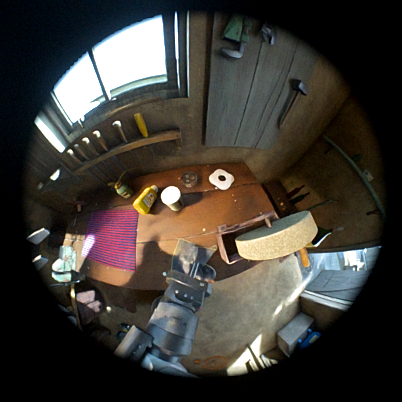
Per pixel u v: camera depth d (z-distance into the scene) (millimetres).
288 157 618
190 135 348
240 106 239
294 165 763
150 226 306
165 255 255
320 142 365
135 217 315
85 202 310
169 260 247
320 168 445
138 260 227
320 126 259
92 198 335
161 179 439
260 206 381
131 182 421
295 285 535
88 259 155
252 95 193
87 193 350
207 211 359
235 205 379
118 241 247
